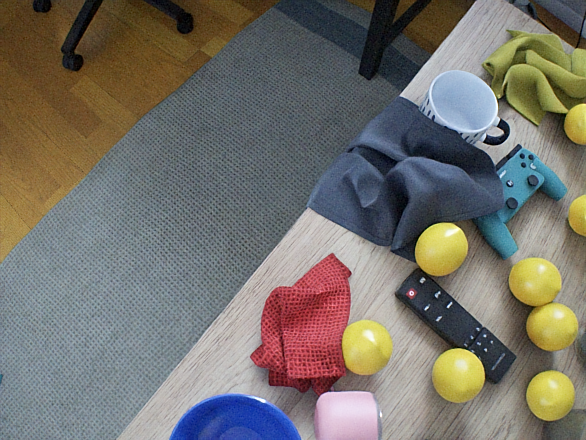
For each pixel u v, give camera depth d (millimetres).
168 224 997
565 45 676
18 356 889
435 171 513
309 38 1173
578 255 554
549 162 599
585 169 597
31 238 977
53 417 850
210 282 956
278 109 1097
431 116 536
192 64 1146
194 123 1080
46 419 847
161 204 1012
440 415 489
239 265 969
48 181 1033
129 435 476
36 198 1018
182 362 507
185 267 966
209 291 950
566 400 427
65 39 1075
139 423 482
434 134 534
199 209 1010
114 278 955
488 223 535
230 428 477
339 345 462
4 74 1144
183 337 916
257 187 1029
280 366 484
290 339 495
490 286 540
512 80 618
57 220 993
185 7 1215
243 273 964
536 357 510
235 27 1189
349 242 557
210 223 999
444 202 513
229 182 1032
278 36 1171
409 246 555
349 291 523
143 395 875
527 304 504
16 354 891
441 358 473
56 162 1050
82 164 1049
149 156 1050
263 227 998
